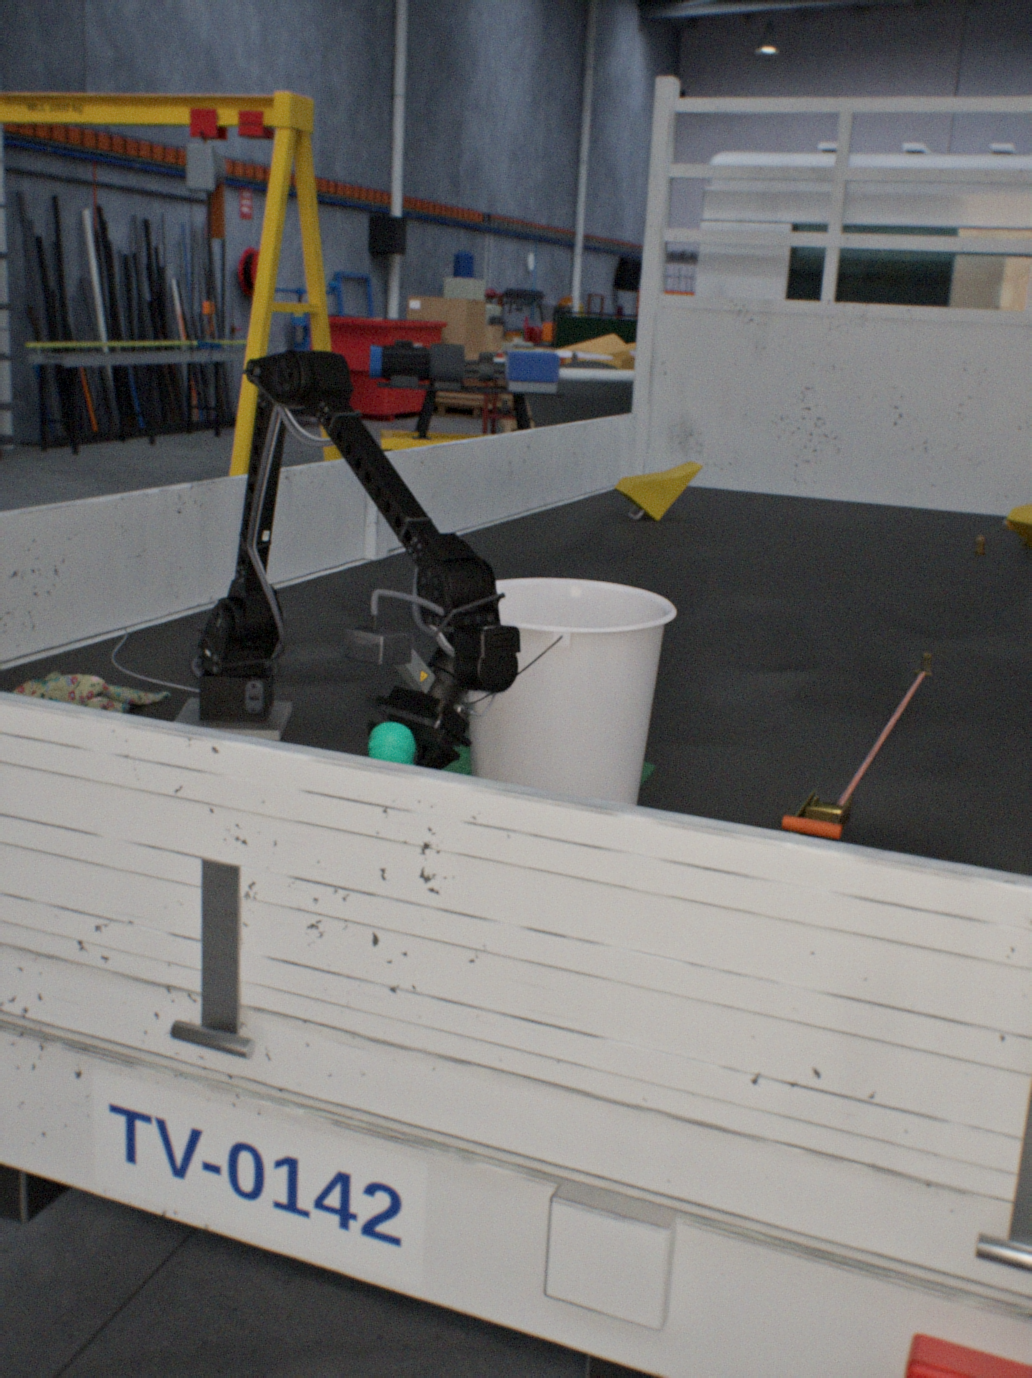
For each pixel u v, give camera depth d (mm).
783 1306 1233
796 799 1981
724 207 5368
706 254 5428
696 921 1133
